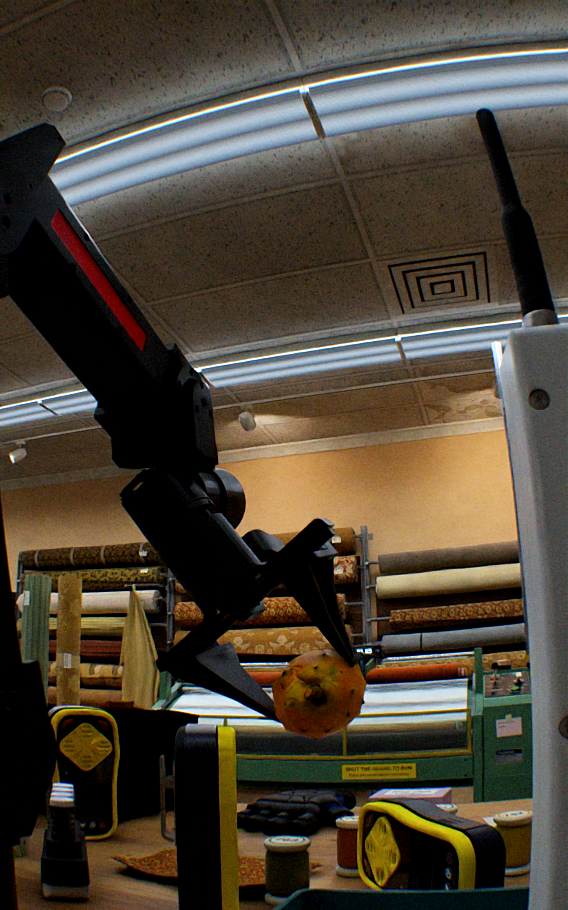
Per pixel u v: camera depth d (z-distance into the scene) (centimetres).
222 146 230.5
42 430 516.5
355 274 327.1
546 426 14.7
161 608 545.0
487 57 186.3
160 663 49.9
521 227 17.0
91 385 46.7
